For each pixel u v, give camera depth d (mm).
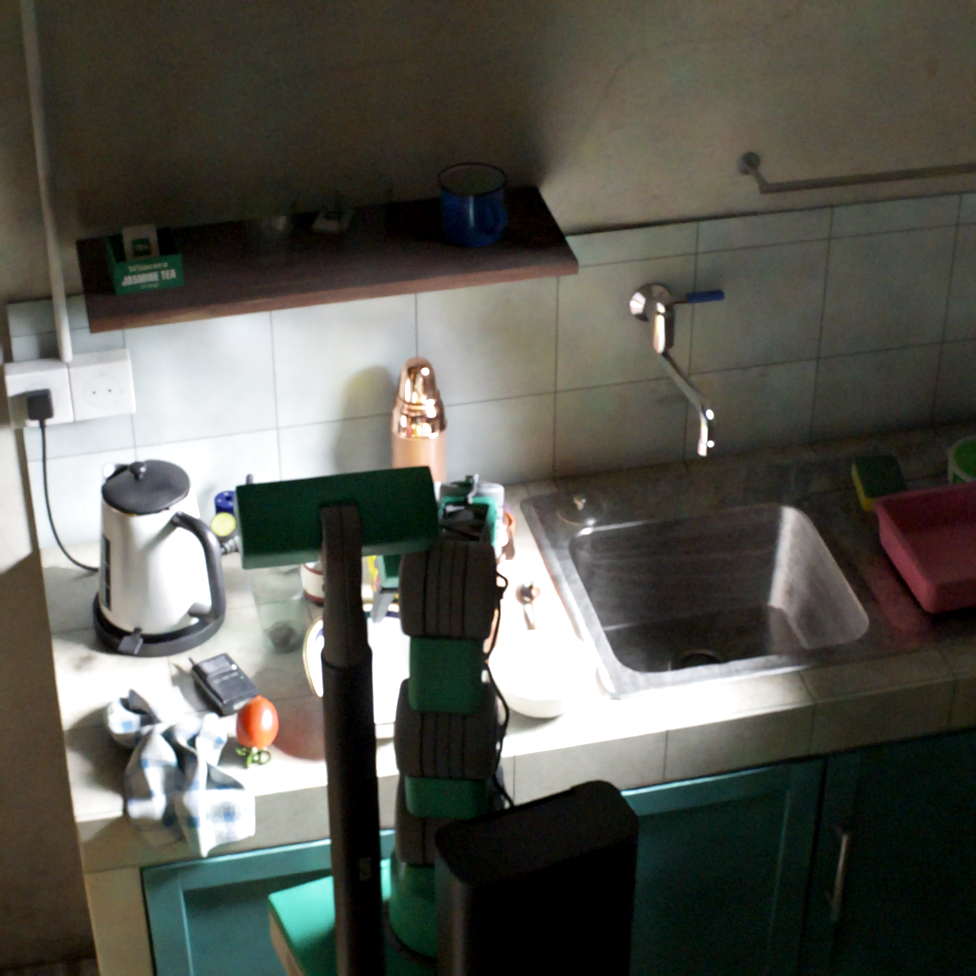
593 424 3348
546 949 2191
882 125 3172
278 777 2843
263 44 2881
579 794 2201
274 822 2853
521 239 2970
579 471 3392
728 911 3167
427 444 3181
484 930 2136
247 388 3169
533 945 2179
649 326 3269
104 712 2893
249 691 2942
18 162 2894
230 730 2917
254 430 3213
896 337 3387
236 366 3144
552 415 3321
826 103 3130
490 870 2114
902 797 3115
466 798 2325
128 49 2840
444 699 2252
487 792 2355
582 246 3164
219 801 2806
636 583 3346
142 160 2936
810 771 3026
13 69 2817
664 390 3342
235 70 2893
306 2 2861
